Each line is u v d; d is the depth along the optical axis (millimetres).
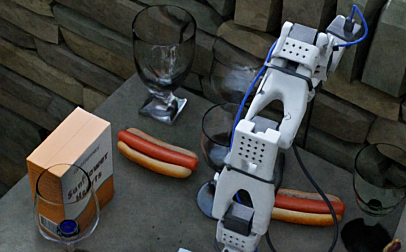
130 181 1240
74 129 1102
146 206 1210
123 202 1213
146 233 1178
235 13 1265
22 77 1732
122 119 1325
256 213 1002
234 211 1022
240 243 1040
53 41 1583
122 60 1495
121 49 1467
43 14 1538
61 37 1581
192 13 1319
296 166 1275
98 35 1477
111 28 1470
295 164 1277
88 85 1622
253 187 983
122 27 1428
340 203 1177
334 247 1157
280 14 1255
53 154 1071
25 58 1667
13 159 1957
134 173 1251
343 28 1079
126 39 1451
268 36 1281
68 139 1089
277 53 1009
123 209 1204
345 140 1291
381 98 1205
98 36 1480
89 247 1157
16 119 1839
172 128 1317
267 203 987
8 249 1147
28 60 1664
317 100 1259
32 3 1529
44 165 1058
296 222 1185
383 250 1073
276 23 1265
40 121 1792
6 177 2057
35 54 1664
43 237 1164
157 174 1252
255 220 1008
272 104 1325
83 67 1573
